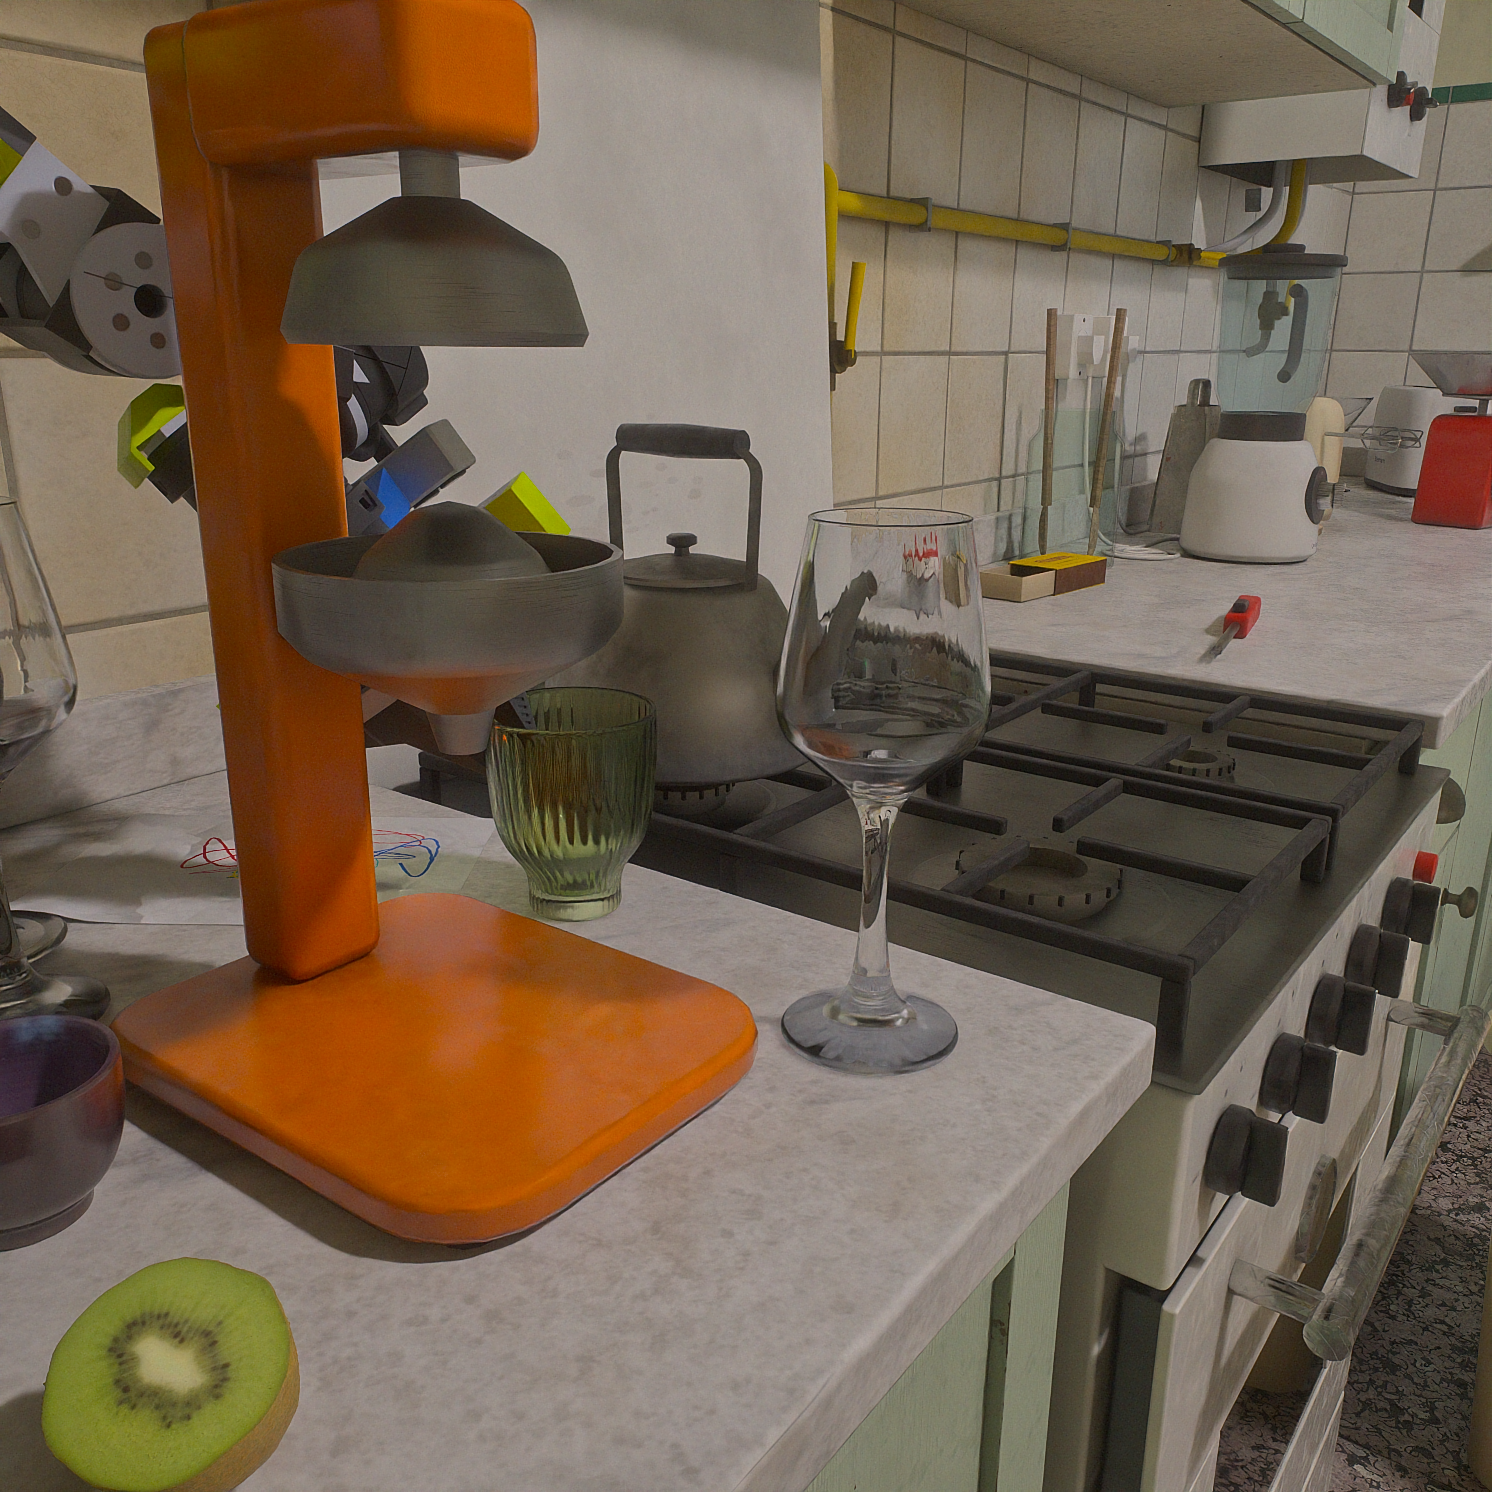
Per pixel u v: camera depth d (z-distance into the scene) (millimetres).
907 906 740
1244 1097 650
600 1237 411
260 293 449
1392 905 874
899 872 787
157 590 808
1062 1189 578
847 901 745
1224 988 650
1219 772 931
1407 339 2728
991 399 1631
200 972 579
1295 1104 681
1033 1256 563
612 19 952
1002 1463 579
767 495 1167
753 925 630
